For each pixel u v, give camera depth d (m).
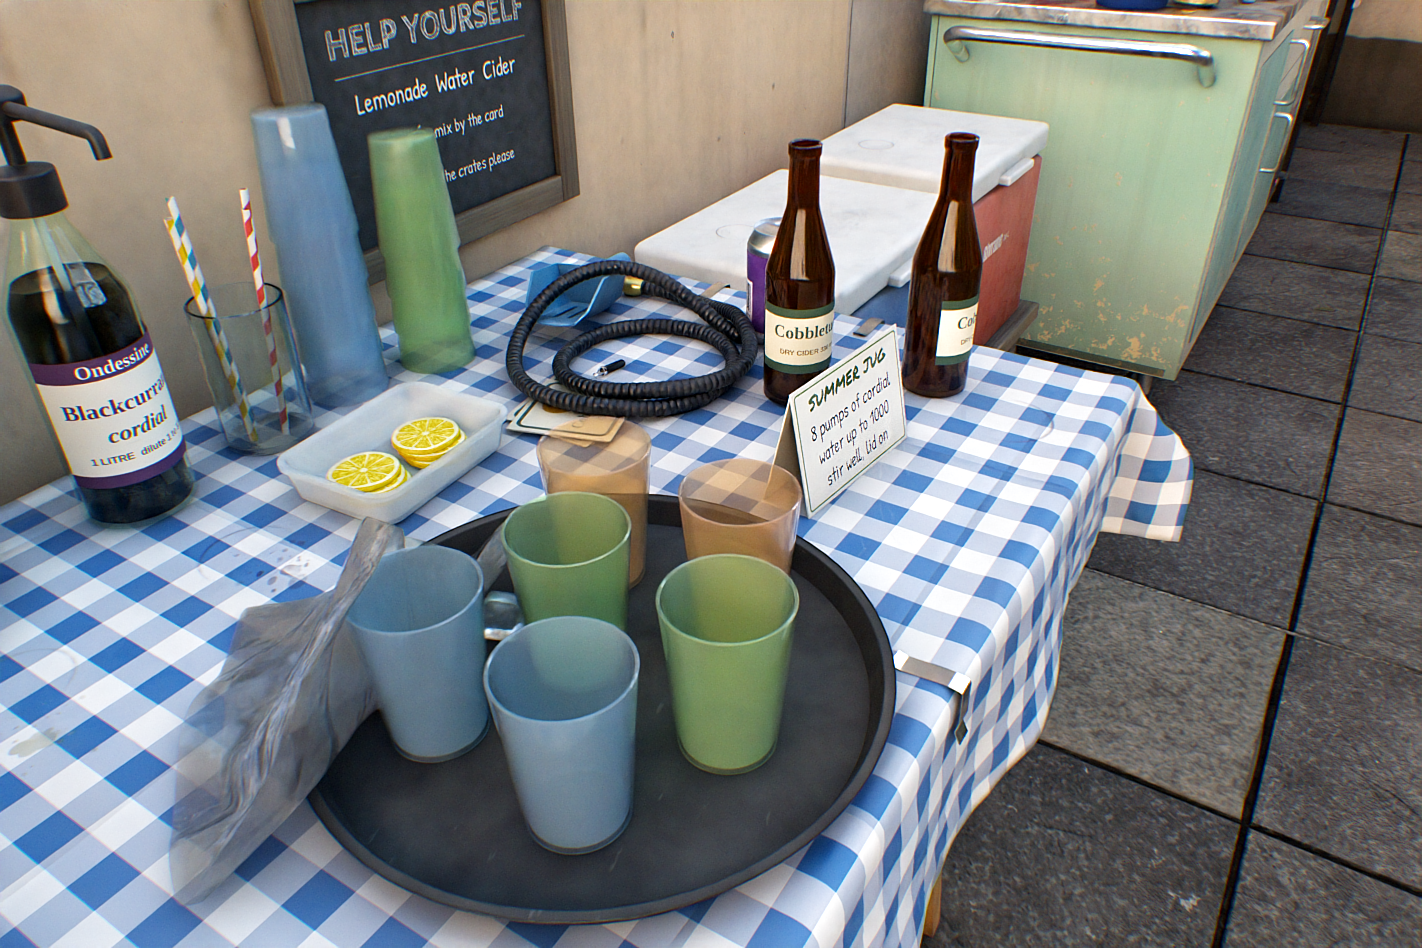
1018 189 1.675
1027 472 0.820
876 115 1.783
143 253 0.882
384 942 0.485
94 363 0.700
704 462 0.839
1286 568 1.915
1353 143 4.303
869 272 1.191
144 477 0.754
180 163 0.887
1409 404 2.432
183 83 0.869
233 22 0.891
